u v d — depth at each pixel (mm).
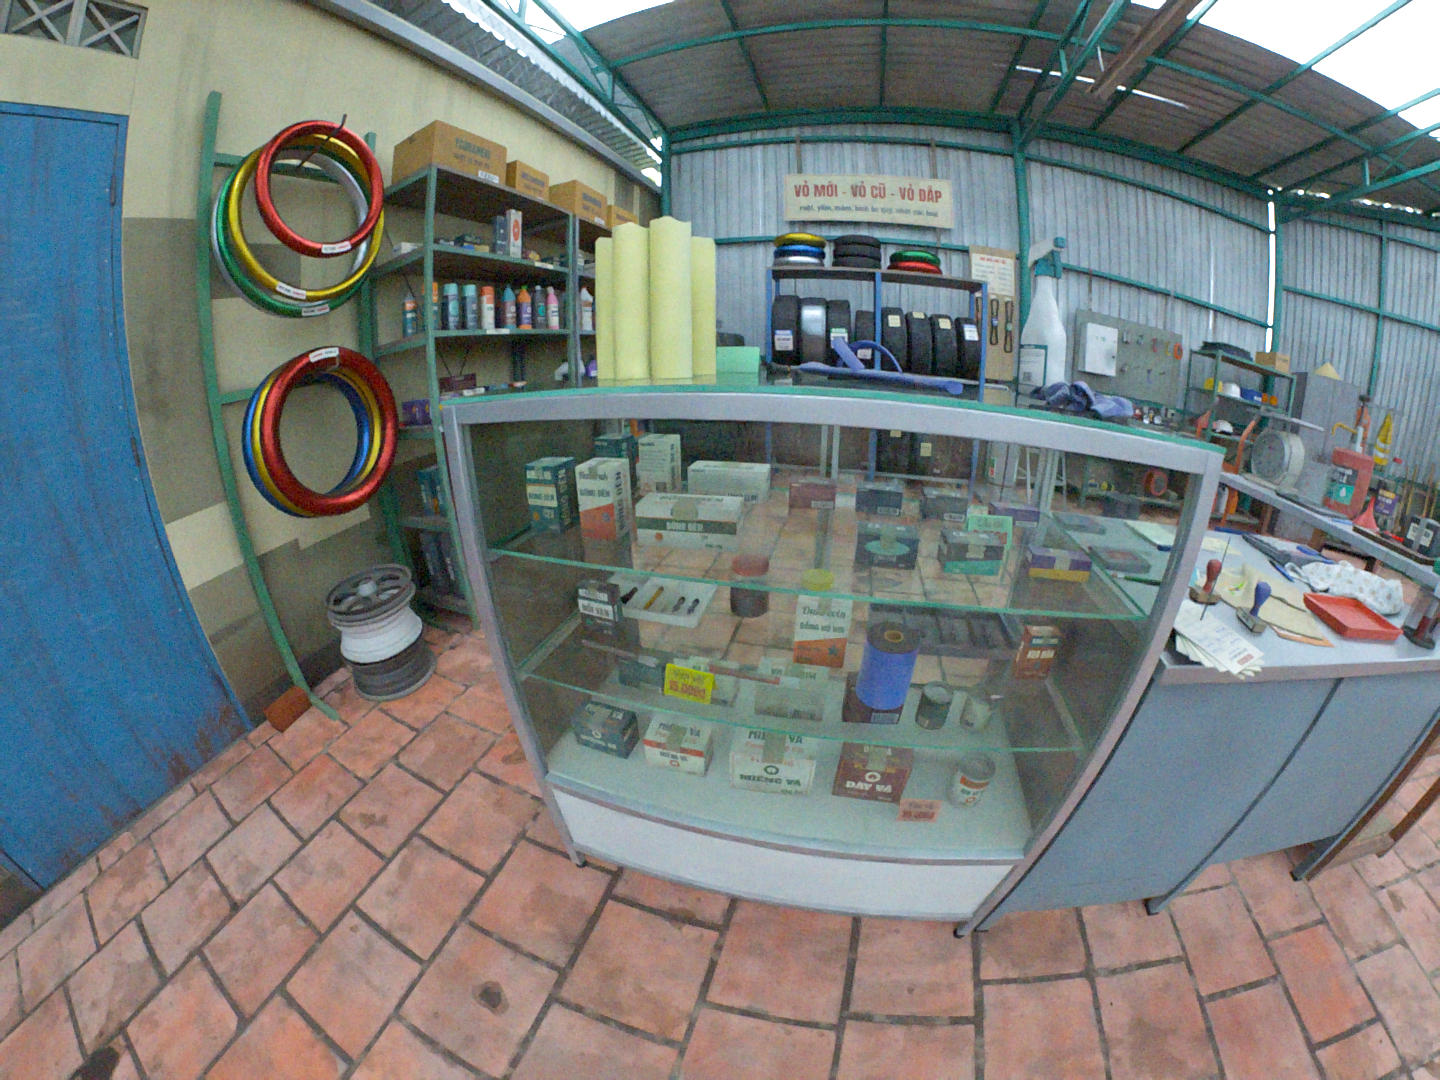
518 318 1932
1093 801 461
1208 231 2367
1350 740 277
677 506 577
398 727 1206
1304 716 312
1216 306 2573
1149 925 497
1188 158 2080
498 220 1622
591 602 757
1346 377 1814
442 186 1319
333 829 784
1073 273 3131
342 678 1379
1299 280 1941
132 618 616
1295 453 780
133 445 602
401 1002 450
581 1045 462
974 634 714
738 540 590
